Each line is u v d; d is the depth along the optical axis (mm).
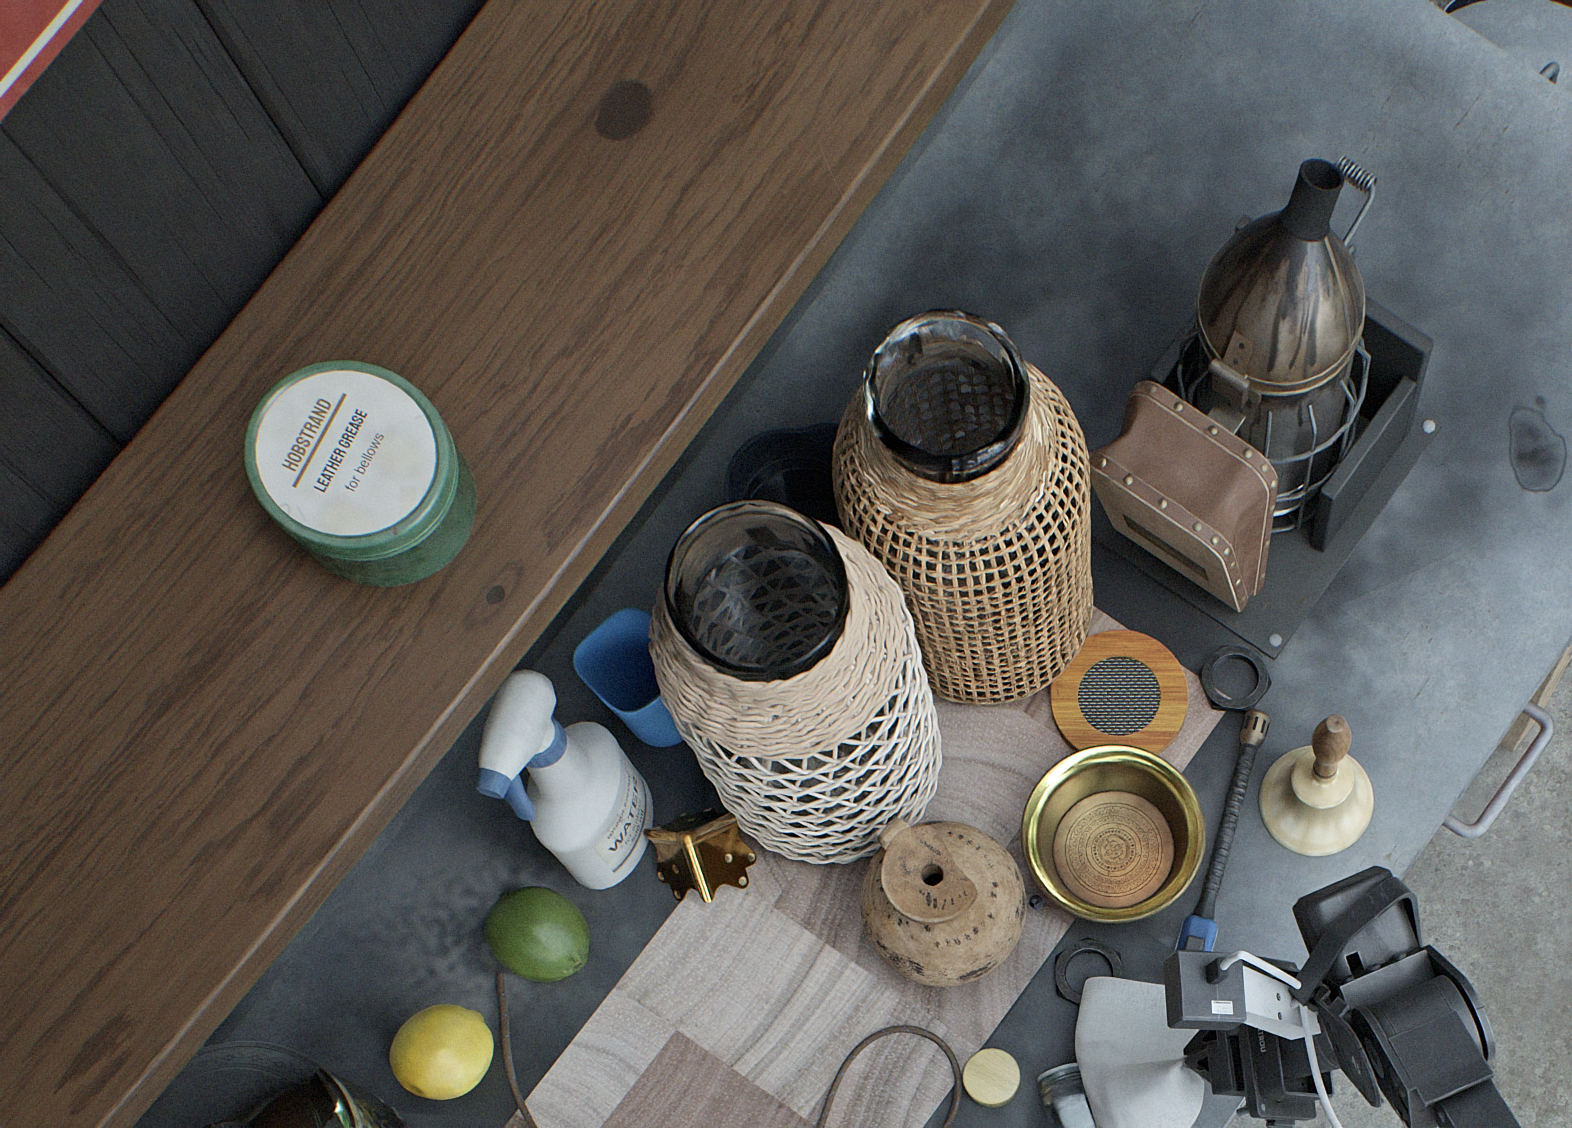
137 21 946
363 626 1048
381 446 1016
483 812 1496
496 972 1476
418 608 1050
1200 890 1489
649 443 1066
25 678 1042
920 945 1394
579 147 1091
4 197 939
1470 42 1598
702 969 1476
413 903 1484
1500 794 1612
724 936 1480
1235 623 1520
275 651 1046
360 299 1077
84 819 1031
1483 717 1512
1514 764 2406
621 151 1091
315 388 1021
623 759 1418
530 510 1059
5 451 1015
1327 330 1324
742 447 1427
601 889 1483
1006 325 1561
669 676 1261
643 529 1532
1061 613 1407
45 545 1053
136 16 944
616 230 1084
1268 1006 1230
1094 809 1488
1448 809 1500
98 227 987
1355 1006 1227
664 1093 1460
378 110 1091
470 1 1105
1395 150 1584
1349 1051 1203
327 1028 1468
